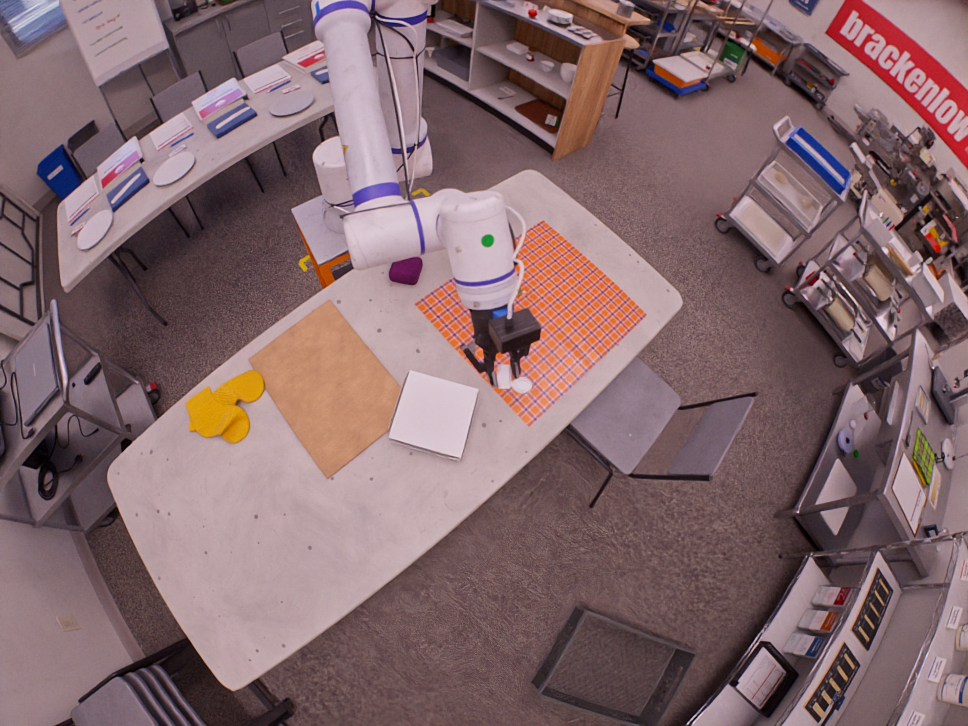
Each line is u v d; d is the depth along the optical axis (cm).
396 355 110.5
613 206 243.1
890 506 98.5
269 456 96.3
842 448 168.6
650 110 303.7
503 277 62.0
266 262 204.2
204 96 152.8
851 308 199.8
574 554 162.3
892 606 92.1
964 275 337.3
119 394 148.3
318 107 153.4
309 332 110.2
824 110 430.7
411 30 69.3
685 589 157.9
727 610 153.7
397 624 144.5
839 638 88.5
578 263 128.3
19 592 71.5
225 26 207.1
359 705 127.3
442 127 259.9
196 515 87.3
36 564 89.3
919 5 188.4
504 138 260.1
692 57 348.1
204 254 203.5
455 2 246.6
